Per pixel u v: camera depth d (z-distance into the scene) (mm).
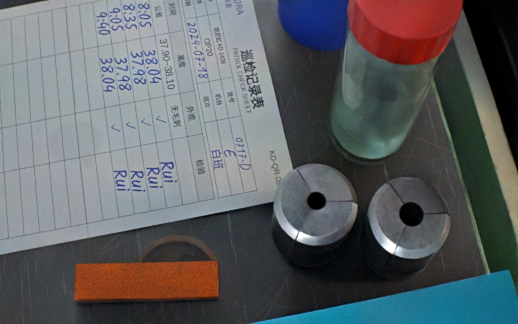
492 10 714
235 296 505
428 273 513
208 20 596
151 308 501
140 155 546
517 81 682
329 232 466
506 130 723
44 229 522
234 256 517
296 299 504
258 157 547
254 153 548
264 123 558
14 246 516
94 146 549
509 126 714
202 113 561
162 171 541
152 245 519
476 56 651
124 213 528
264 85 572
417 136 556
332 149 551
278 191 480
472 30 758
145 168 542
